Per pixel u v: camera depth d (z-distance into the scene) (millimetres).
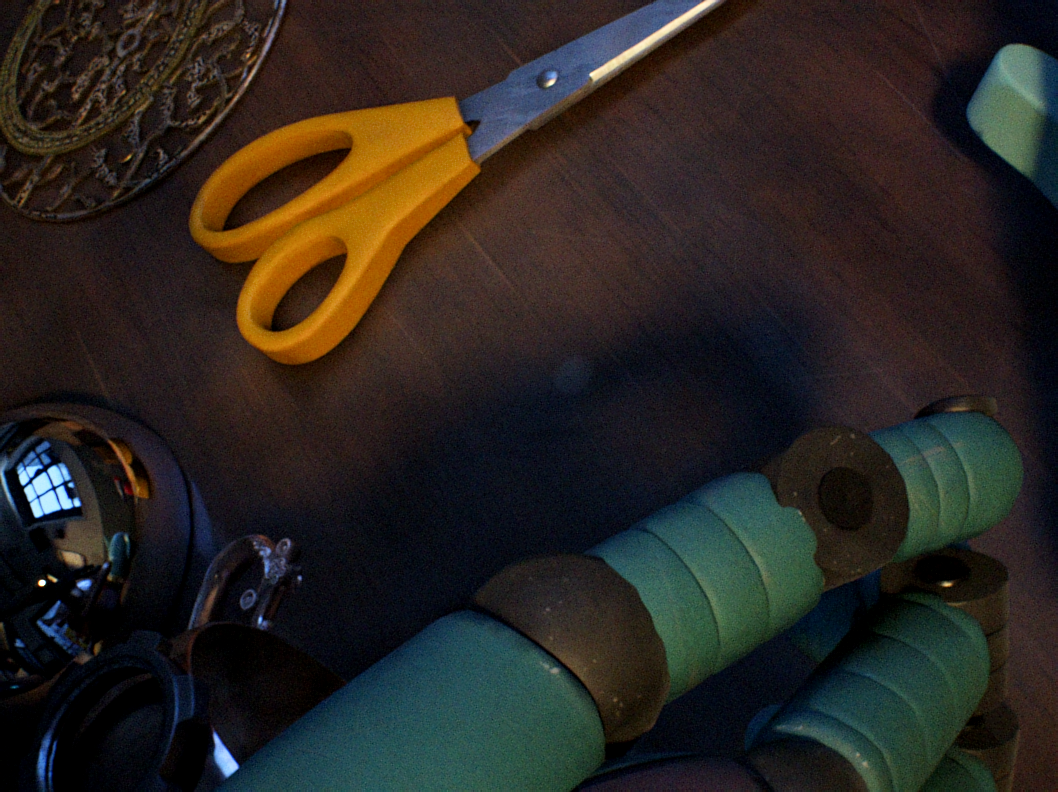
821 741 162
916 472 180
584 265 405
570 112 427
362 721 147
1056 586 314
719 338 377
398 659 155
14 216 533
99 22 551
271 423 436
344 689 154
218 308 464
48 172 533
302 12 500
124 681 316
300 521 417
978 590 189
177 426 454
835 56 392
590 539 372
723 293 381
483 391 405
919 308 354
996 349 341
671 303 387
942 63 376
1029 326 339
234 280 466
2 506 411
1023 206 351
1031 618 314
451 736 145
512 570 164
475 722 146
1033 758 303
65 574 408
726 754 335
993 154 360
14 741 438
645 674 159
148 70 526
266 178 477
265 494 427
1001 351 340
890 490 177
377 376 424
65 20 562
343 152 464
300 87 486
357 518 408
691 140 404
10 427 430
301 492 421
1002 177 356
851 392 354
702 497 173
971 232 355
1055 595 314
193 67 514
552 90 422
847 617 237
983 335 344
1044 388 332
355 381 427
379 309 433
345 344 434
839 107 386
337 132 453
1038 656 311
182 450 449
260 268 443
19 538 408
